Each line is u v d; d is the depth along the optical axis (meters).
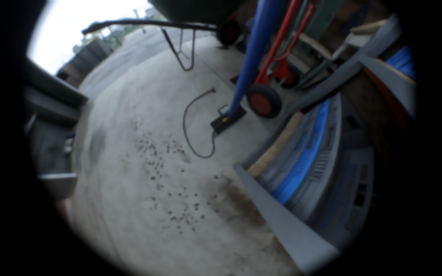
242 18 1.129
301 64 0.967
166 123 0.506
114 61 1.159
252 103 0.507
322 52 0.301
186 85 0.673
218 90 0.648
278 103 0.342
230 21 0.745
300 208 0.055
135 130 0.457
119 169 0.285
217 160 0.407
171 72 0.765
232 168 0.383
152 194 0.257
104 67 1.102
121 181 0.244
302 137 0.264
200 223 0.196
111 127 0.436
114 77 0.807
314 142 0.182
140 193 0.241
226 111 0.491
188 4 0.313
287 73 0.536
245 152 0.428
